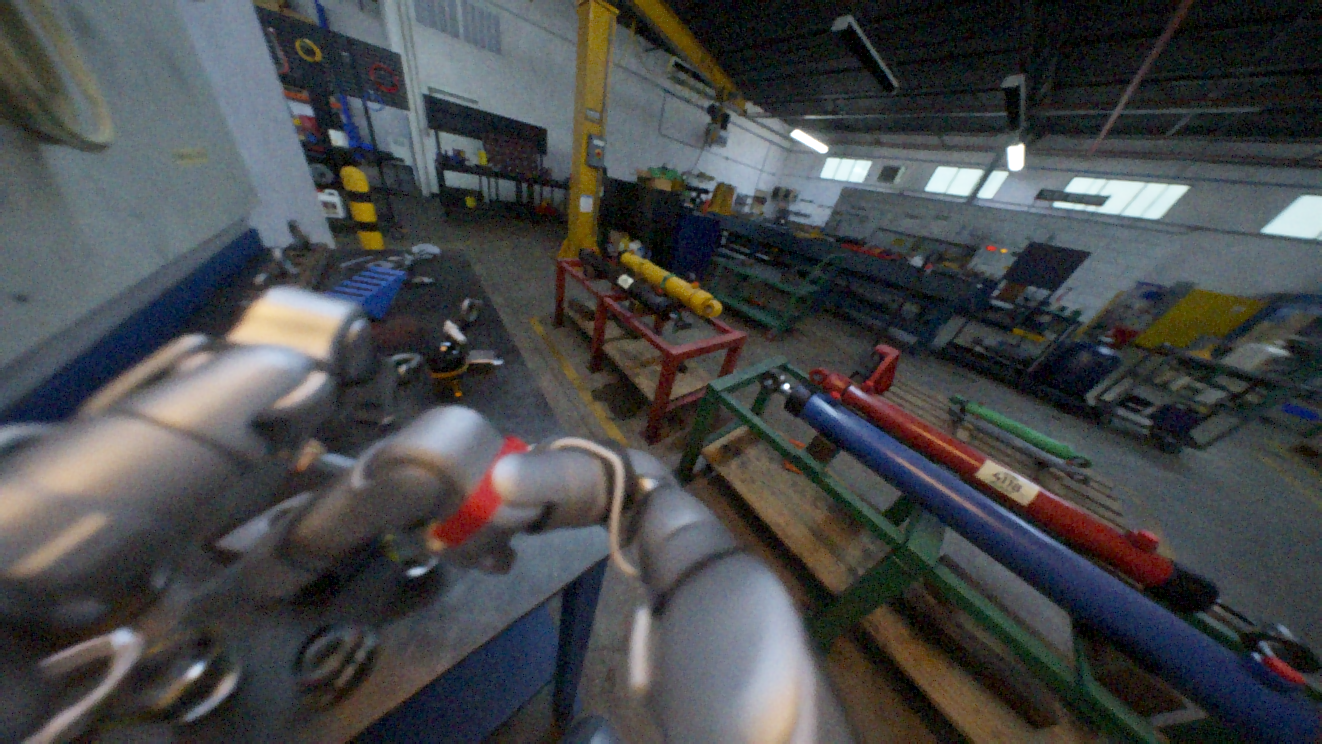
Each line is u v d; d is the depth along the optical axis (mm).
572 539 372
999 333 5595
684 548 172
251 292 625
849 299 4121
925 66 5980
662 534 190
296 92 8877
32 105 307
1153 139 5912
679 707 104
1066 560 610
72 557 103
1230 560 1672
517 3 5835
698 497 1372
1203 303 6395
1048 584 613
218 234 737
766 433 1008
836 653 973
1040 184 8056
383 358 271
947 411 2122
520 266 3677
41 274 337
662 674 116
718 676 105
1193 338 6540
